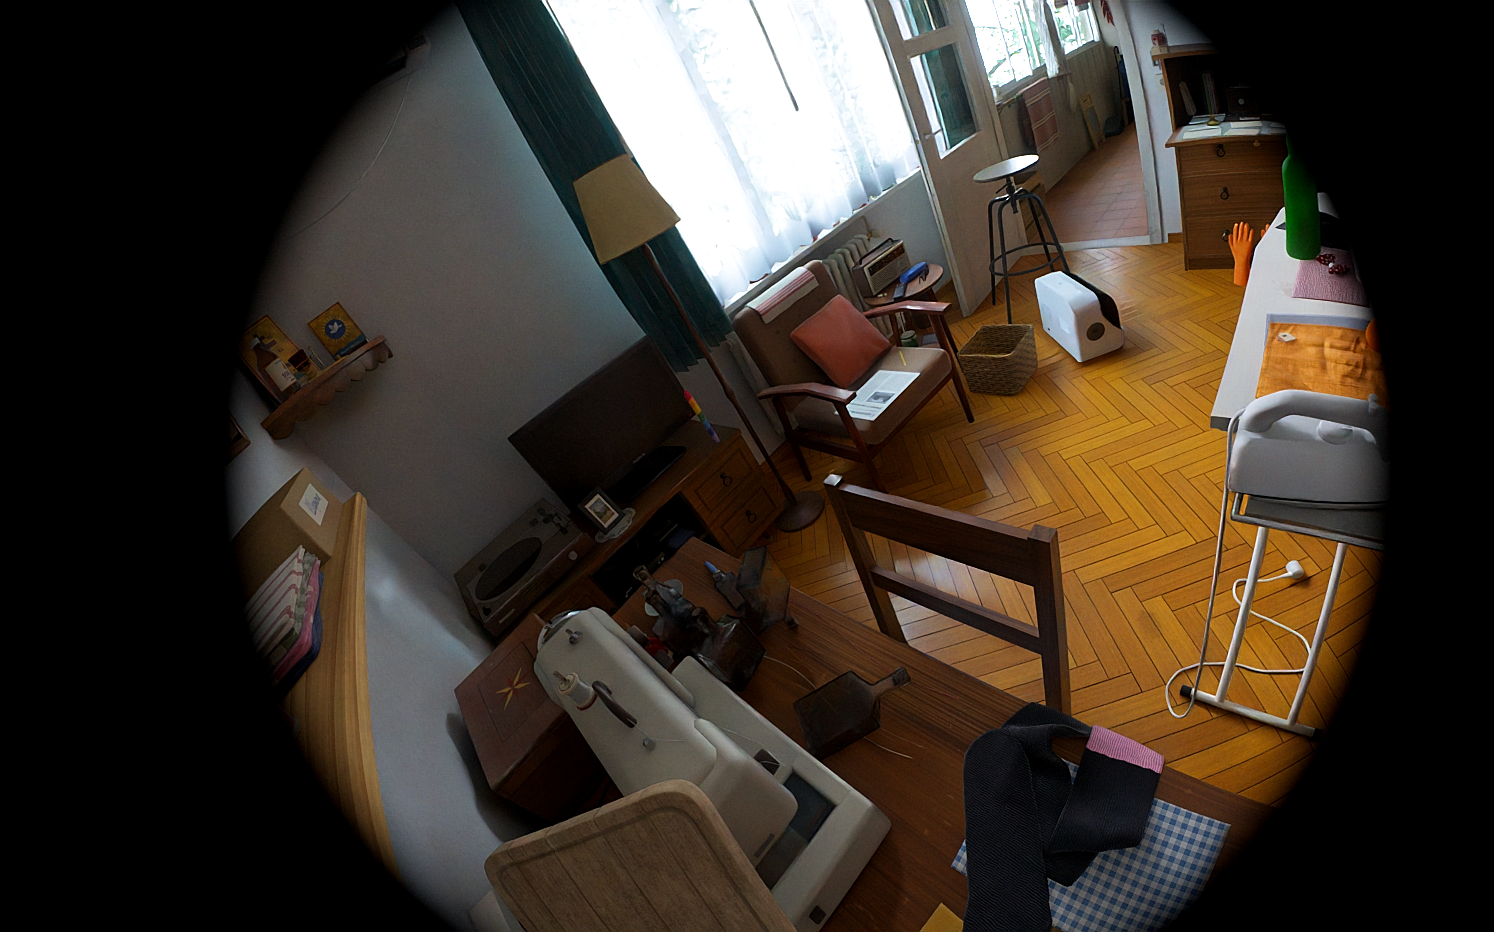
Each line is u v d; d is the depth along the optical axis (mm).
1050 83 4211
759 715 654
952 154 2737
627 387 1836
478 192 1610
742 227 2144
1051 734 547
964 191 2865
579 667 559
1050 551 628
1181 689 1116
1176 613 1280
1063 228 3588
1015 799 514
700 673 746
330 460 1445
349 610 318
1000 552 701
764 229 2257
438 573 1699
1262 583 1222
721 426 2025
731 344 2294
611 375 1789
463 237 1607
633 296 1820
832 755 649
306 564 367
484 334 1711
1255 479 540
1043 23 3479
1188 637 1219
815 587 1913
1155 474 1650
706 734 434
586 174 1414
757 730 635
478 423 1746
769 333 2084
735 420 2504
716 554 1081
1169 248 2753
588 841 348
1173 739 1062
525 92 1436
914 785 579
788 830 522
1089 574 1486
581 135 1566
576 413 1727
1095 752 518
